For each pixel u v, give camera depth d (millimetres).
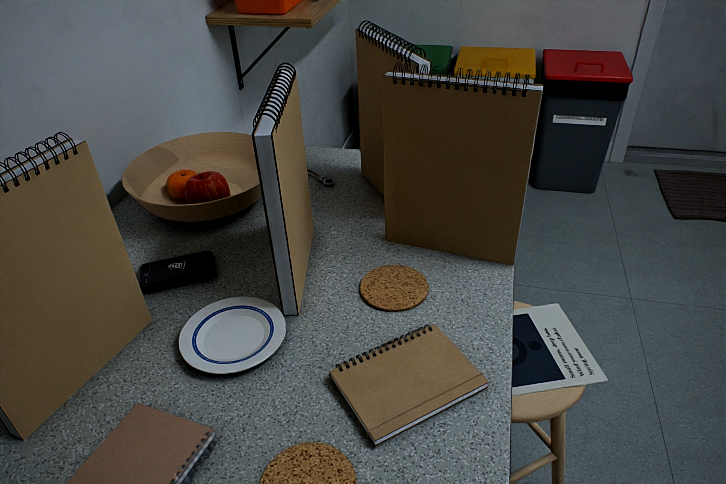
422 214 844
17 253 559
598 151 2250
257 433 615
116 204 1044
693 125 2585
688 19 2335
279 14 1262
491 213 799
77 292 639
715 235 2111
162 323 762
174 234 935
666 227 2164
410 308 766
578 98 2135
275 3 1246
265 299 795
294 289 736
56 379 640
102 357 697
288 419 629
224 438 611
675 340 1688
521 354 1059
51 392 637
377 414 614
